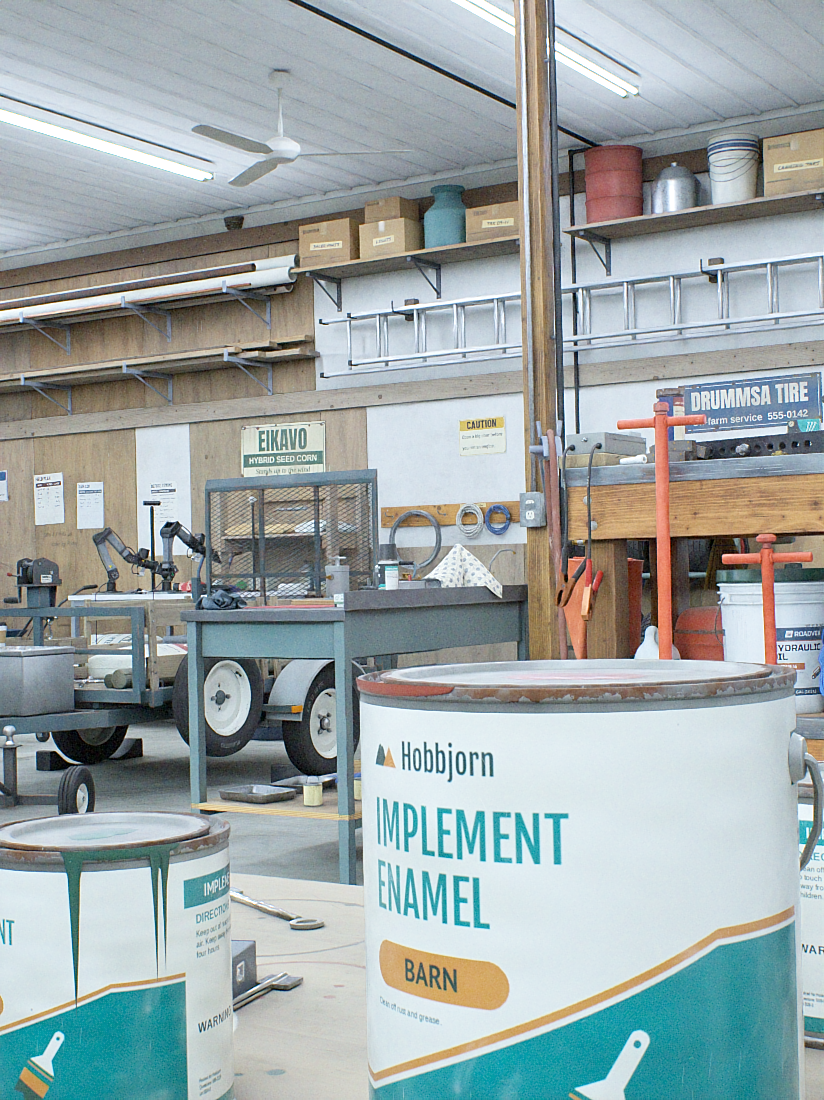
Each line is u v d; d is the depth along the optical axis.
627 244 9.926
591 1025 0.505
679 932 0.509
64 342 12.557
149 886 0.627
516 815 0.510
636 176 9.623
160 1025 0.628
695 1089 0.509
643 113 9.410
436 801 0.525
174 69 8.394
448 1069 0.523
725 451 4.231
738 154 9.195
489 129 9.675
